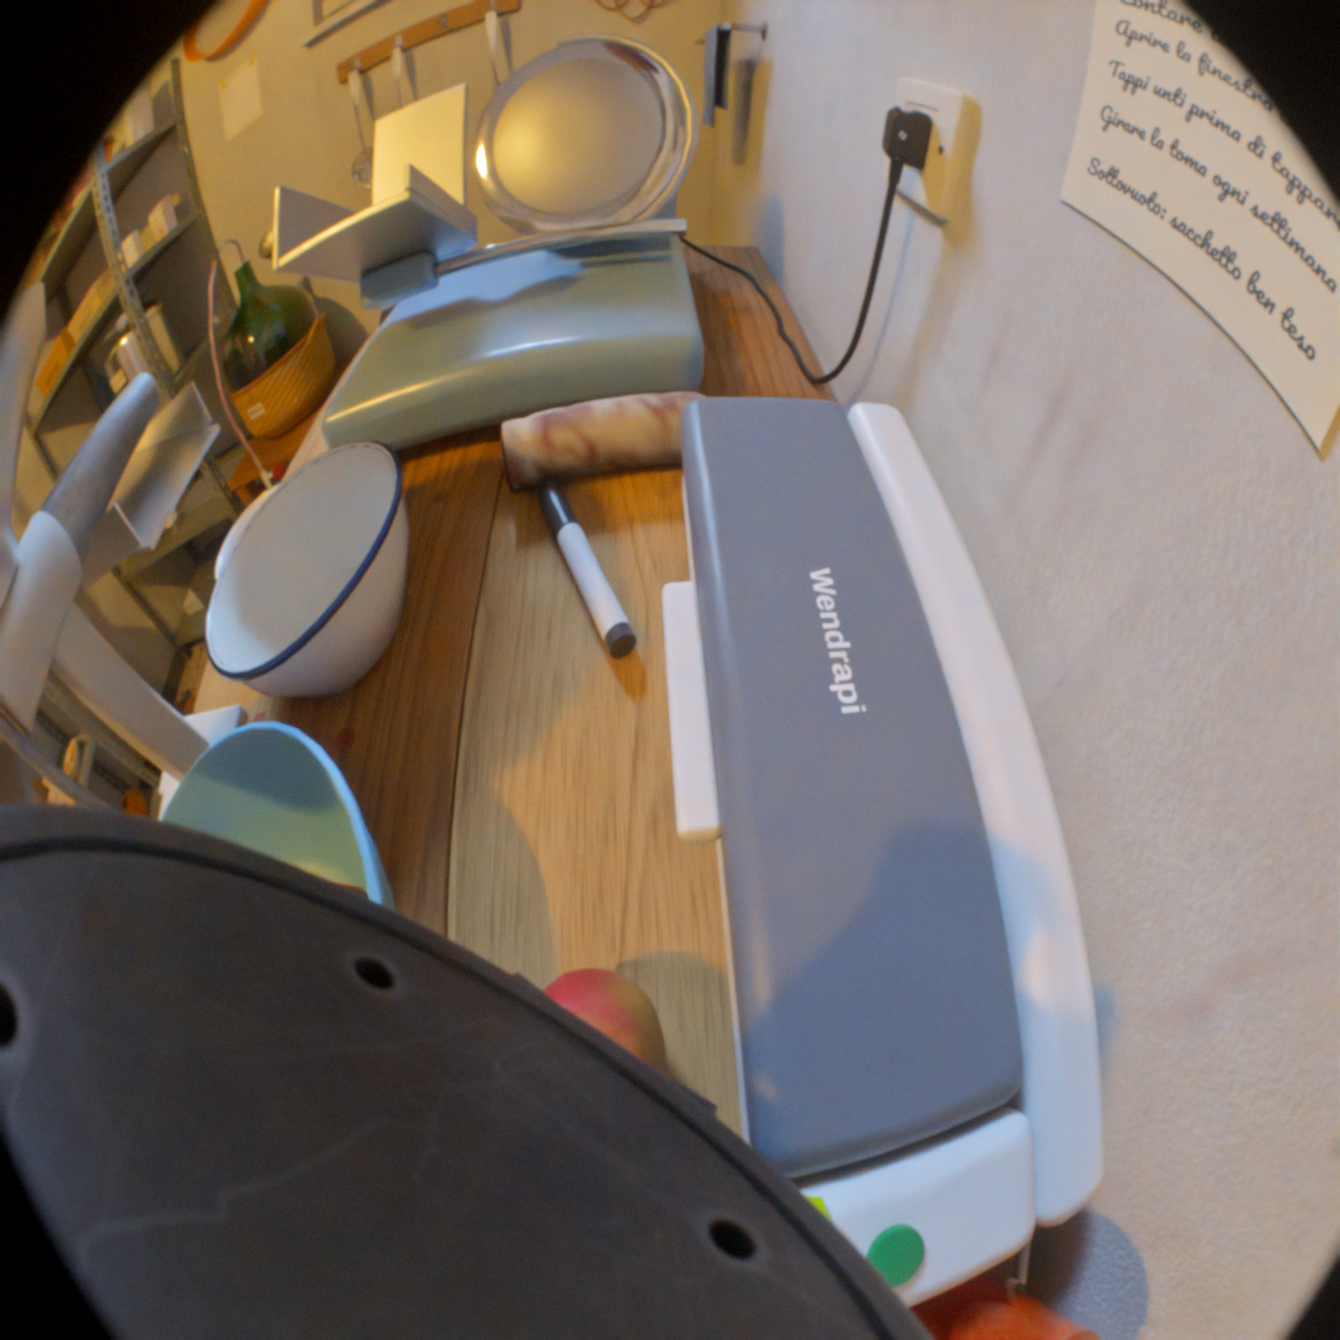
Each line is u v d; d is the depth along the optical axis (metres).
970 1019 0.134
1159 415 0.103
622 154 0.308
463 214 0.283
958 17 0.088
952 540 0.216
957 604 0.200
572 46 0.231
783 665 0.184
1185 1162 0.079
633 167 0.316
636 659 0.275
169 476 0.146
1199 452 0.089
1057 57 0.057
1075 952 0.141
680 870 0.231
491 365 0.297
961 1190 0.111
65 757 0.548
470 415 0.321
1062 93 0.070
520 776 0.247
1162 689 0.125
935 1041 0.132
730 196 0.725
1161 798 0.127
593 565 0.280
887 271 0.273
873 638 0.190
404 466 0.350
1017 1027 0.134
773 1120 0.126
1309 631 0.055
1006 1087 0.125
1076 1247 0.122
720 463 0.229
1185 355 0.081
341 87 0.383
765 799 0.163
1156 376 0.098
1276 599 0.068
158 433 0.145
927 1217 0.109
